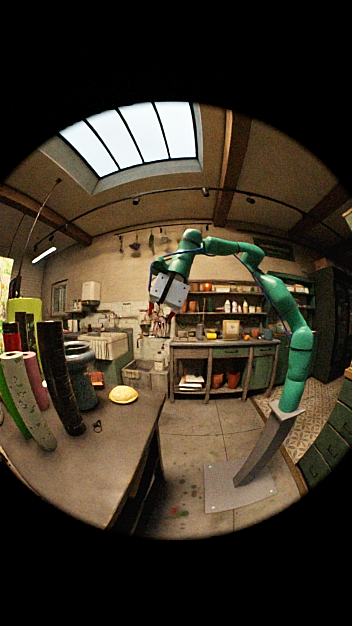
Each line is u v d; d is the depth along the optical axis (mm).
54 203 1002
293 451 443
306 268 1784
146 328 2203
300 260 1800
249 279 2021
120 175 1128
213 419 1272
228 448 802
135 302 2303
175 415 1402
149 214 1953
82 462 135
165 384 1739
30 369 248
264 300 1911
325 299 1318
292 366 345
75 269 2500
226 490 343
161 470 457
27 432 114
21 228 1029
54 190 747
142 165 1074
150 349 2303
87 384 358
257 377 1518
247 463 398
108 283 2378
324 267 1278
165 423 1255
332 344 1131
